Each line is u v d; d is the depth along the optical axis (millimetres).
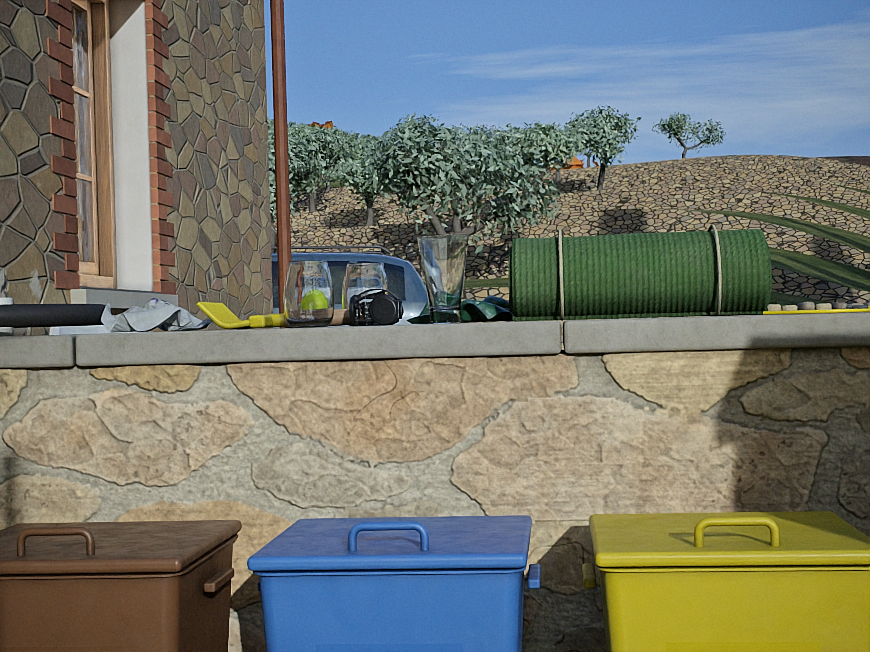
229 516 2258
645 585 1759
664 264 2244
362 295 2299
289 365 2245
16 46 4579
